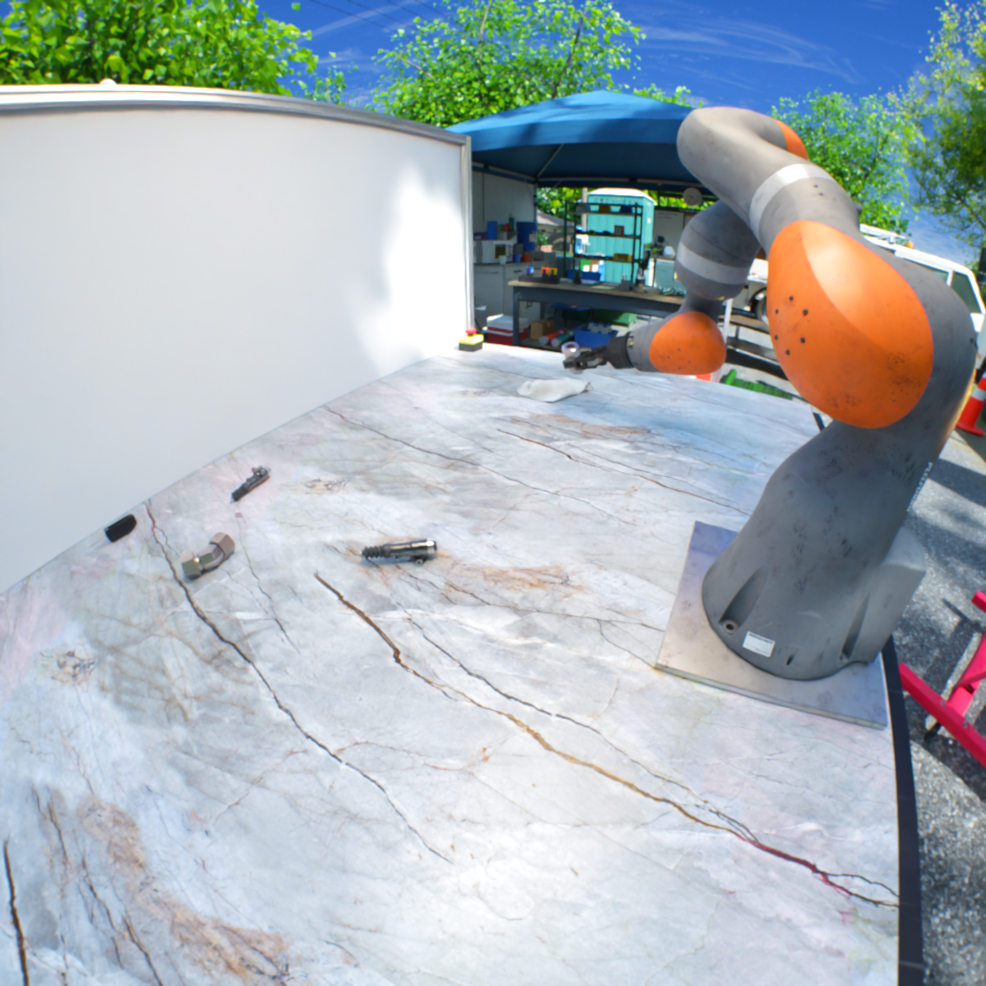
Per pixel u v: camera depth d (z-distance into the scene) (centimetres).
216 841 26.0
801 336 29.6
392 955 20.2
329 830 29.2
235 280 80.3
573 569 60.1
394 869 26.8
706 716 39.1
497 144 292.7
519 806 32.4
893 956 14.0
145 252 59.8
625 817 30.8
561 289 345.9
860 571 35.0
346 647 47.9
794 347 30.8
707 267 61.8
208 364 80.9
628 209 490.9
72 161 40.2
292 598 54.3
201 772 31.6
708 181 47.9
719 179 45.4
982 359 336.9
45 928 13.7
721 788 31.8
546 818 31.3
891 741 31.3
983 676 73.8
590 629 50.7
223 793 30.3
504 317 427.3
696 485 78.6
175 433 77.7
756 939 19.0
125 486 69.1
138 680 39.3
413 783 34.1
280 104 68.2
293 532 66.7
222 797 29.9
